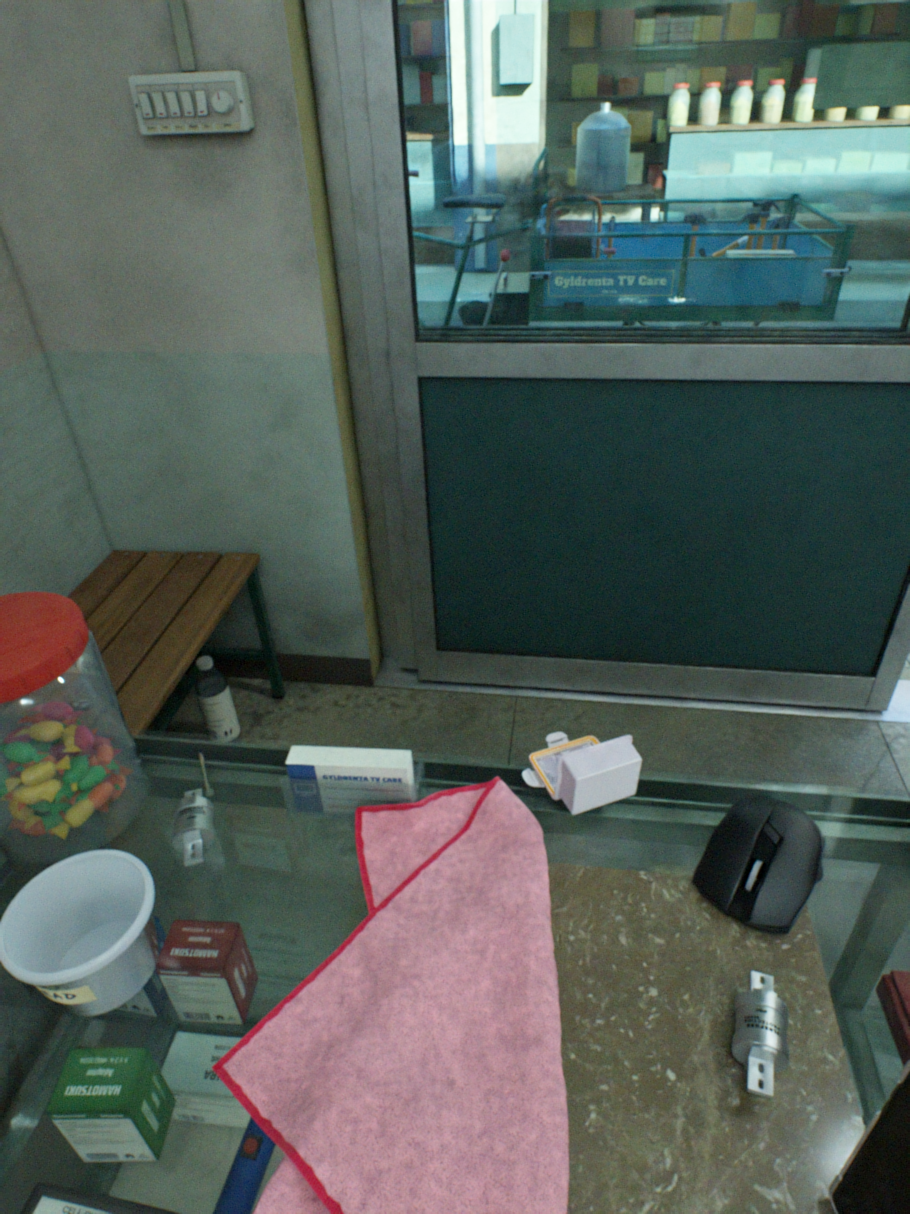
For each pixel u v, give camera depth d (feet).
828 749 6.085
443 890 1.681
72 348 5.453
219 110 4.313
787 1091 1.341
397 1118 1.275
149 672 4.893
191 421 5.648
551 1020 1.408
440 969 1.506
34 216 4.967
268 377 5.367
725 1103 1.329
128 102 4.516
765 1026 1.345
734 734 6.258
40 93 4.555
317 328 5.121
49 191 4.865
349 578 6.256
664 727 6.353
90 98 4.532
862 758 5.993
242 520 6.082
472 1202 1.190
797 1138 1.282
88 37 4.357
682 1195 1.222
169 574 5.881
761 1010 1.369
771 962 1.536
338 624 6.549
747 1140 1.282
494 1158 1.228
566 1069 1.384
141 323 5.275
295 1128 1.282
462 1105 1.300
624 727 6.369
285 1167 1.231
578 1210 1.211
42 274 5.178
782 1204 1.208
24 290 5.260
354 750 1.823
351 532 6.001
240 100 4.315
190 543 6.284
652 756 6.088
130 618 5.447
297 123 4.457
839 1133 1.286
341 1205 1.193
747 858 1.636
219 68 4.352
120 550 6.218
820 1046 1.401
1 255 5.054
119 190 4.802
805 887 1.588
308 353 5.228
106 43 4.361
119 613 5.462
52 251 5.080
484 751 6.197
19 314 5.243
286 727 6.510
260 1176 1.937
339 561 6.174
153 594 5.654
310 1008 1.489
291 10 4.284
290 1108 1.329
